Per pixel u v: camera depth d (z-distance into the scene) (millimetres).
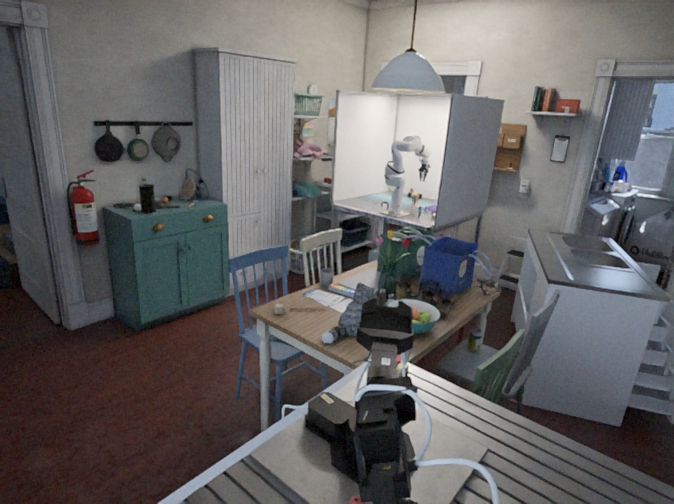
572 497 976
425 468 1013
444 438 1109
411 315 810
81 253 3198
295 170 4665
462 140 3344
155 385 2701
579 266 2722
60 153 2918
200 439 2298
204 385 2728
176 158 3585
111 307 3460
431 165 4362
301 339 1904
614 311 2406
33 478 2012
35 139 2847
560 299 2476
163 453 2195
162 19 3227
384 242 2559
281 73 3771
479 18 4166
